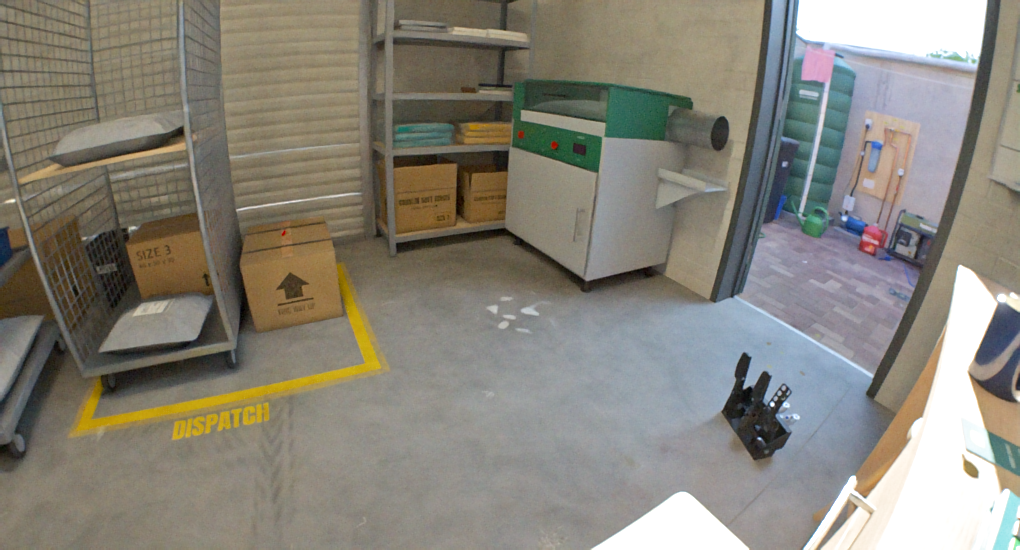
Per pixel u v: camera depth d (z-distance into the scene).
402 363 1.473
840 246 3.223
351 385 1.336
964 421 0.223
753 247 2.023
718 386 1.417
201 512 0.792
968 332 0.369
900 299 2.212
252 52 1.788
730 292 2.081
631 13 2.113
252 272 1.445
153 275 1.307
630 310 1.927
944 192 2.720
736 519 0.894
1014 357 0.227
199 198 1.016
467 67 2.495
